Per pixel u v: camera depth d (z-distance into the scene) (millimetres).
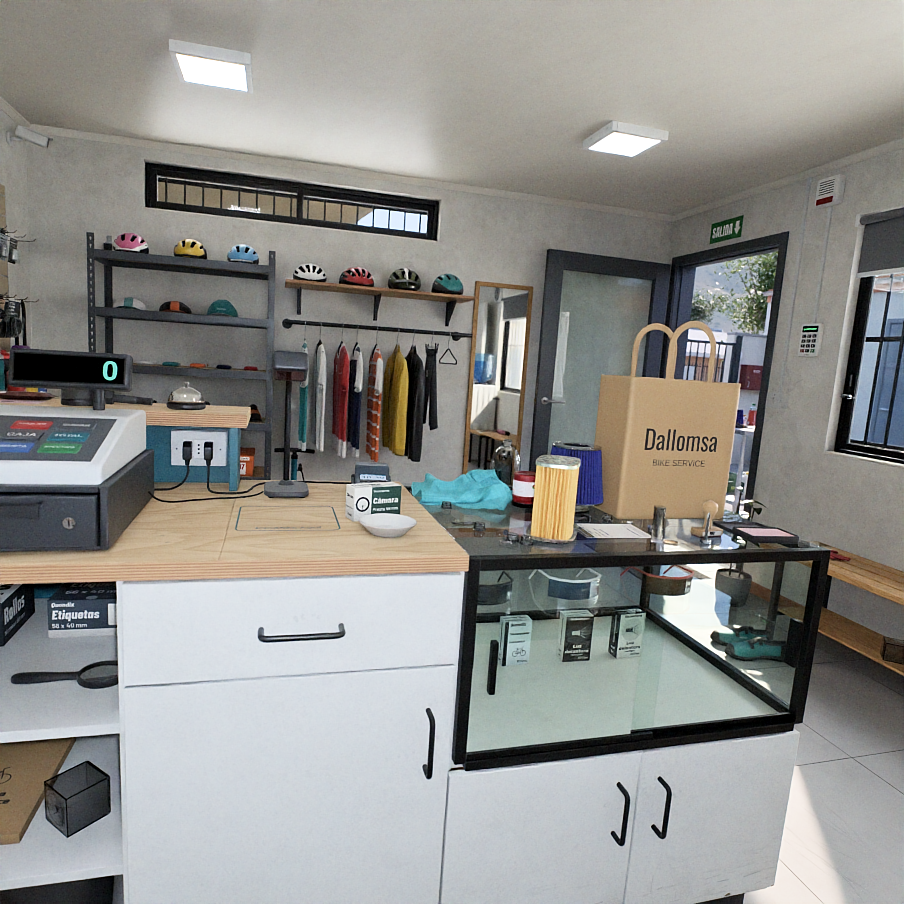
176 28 2290
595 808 1242
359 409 3719
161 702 982
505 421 4463
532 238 4312
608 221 4439
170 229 3717
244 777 1038
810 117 2701
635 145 3084
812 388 3346
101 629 1296
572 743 1205
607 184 3884
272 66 2556
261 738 1035
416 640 1081
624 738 1237
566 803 1221
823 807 1863
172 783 1008
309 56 2449
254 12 2150
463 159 3587
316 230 3935
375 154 3598
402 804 1125
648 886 1313
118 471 1076
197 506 1287
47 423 1066
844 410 3224
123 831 1019
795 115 2692
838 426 3257
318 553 1037
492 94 2692
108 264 3634
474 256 4226
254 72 2621
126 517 1084
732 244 3944
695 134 2985
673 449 1431
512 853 1207
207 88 2814
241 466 3692
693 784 1300
